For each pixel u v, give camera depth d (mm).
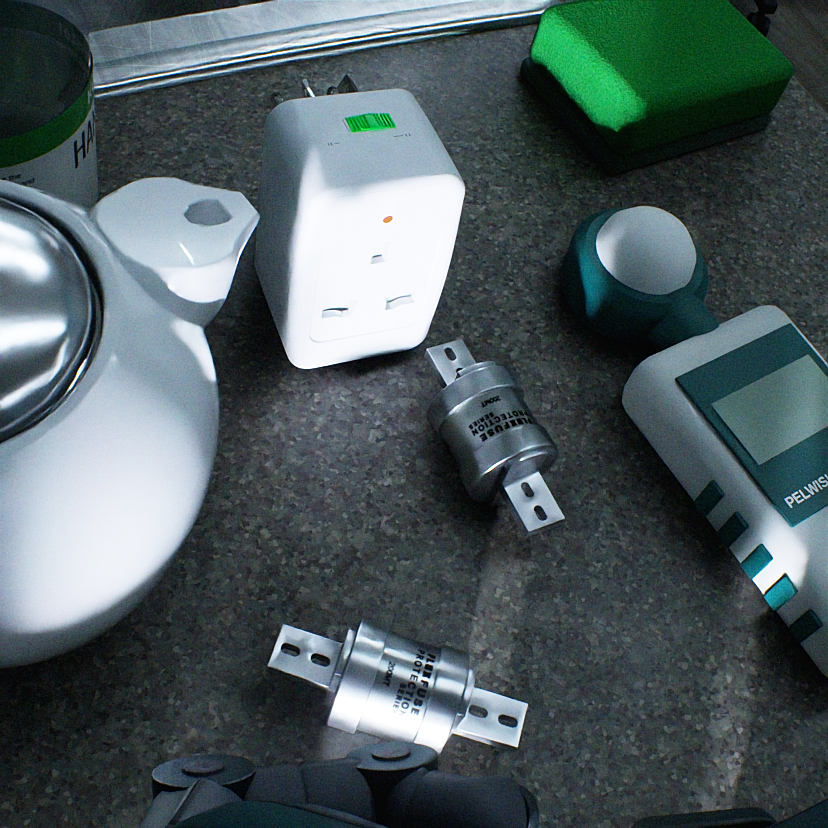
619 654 315
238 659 294
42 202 227
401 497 330
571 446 351
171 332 229
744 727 309
